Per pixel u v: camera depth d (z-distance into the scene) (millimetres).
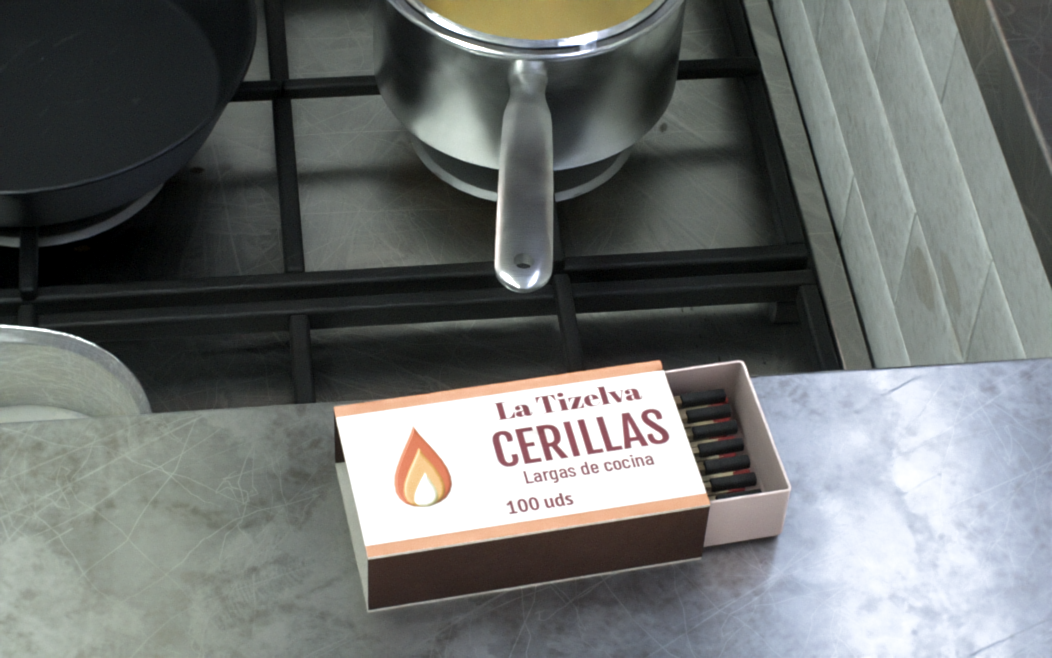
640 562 830
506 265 1180
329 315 1298
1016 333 1065
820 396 888
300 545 833
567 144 1343
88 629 807
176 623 810
